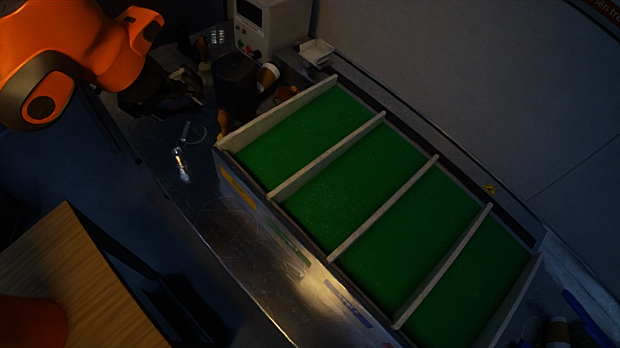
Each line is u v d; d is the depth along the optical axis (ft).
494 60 2.148
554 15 1.593
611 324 2.110
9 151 5.330
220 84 2.456
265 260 2.191
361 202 2.181
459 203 2.190
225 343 4.189
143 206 5.074
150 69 1.296
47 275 1.859
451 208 2.172
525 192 2.604
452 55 2.414
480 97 2.448
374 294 1.916
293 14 2.720
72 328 1.722
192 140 2.632
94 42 0.952
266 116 2.262
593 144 1.855
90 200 5.020
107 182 5.221
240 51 3.275
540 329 2.075
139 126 2.661
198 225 2.268
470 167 2.471
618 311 2.042
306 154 2.338
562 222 2.422
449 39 2.341
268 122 2.341
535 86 2.003
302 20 2.871
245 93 2.562
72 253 1.958
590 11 1.362
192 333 3.775
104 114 4.081
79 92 3.663
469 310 1.865
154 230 4.892
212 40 3.337
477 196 2.333
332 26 3.243
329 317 2.038
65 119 5.832
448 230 2.101
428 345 1.778
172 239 4.853
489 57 2.166
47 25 0.774
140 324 1.800
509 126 2.382
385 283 1.945
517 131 2.345
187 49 3.236
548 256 2.401
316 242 2.056
